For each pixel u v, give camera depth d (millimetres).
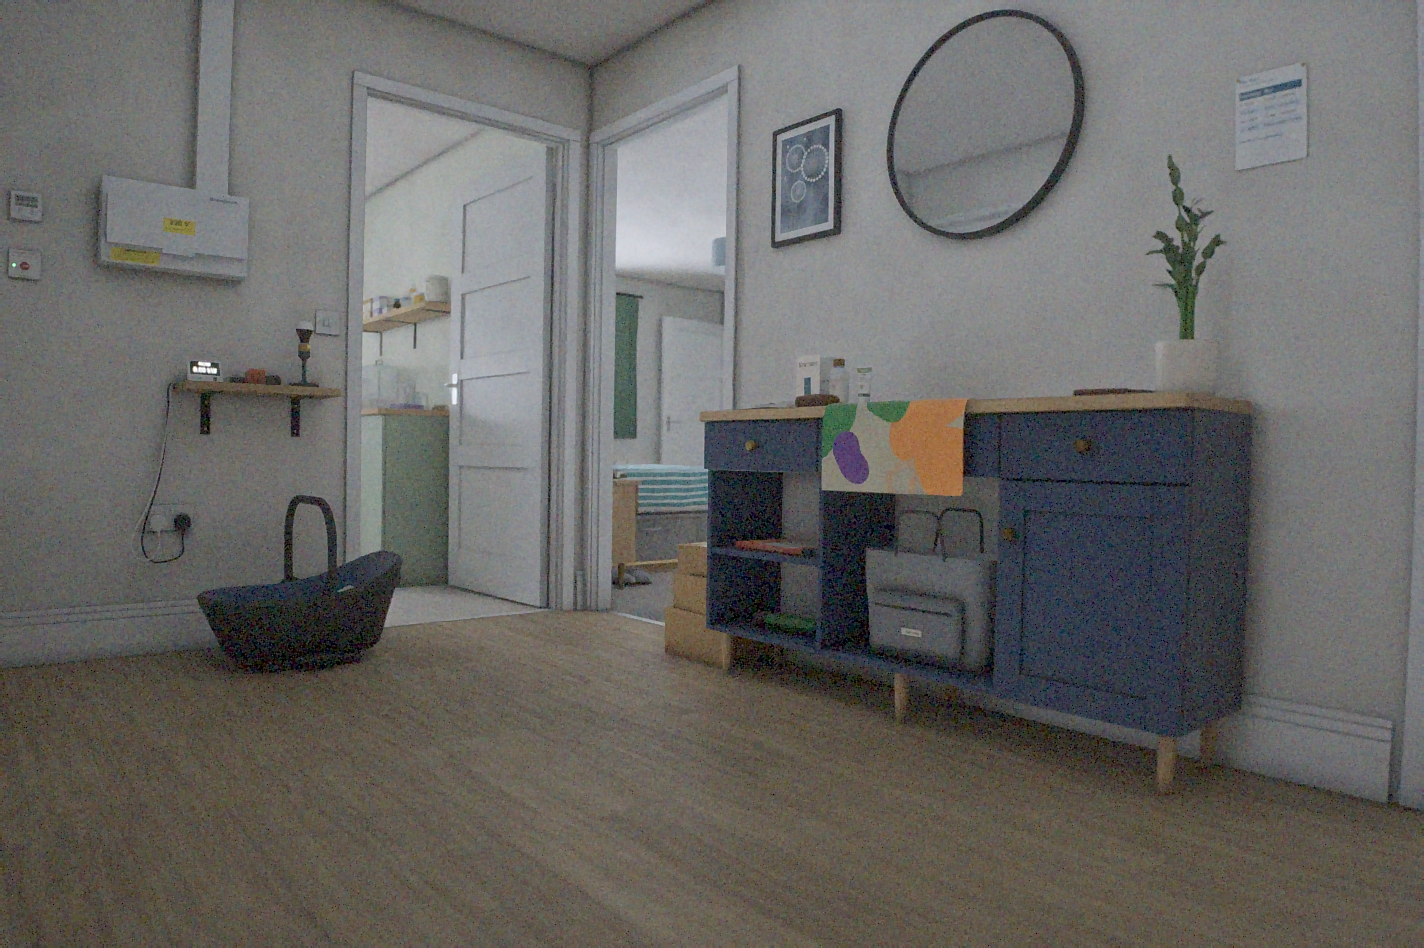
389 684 2676
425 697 2543
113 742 2061
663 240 7311
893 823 1706
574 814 1728
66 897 1327
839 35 2931
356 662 2947
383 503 4563
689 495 5594
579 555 4072
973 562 2239
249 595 2997
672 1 3431
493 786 1866
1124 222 2227
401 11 3474
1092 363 2295
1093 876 1482
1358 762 1827
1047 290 2388
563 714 2406
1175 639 1778
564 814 1727
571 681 2763
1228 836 1639
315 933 1263
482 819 1693
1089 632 1921
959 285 2595
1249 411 1963
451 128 4823
